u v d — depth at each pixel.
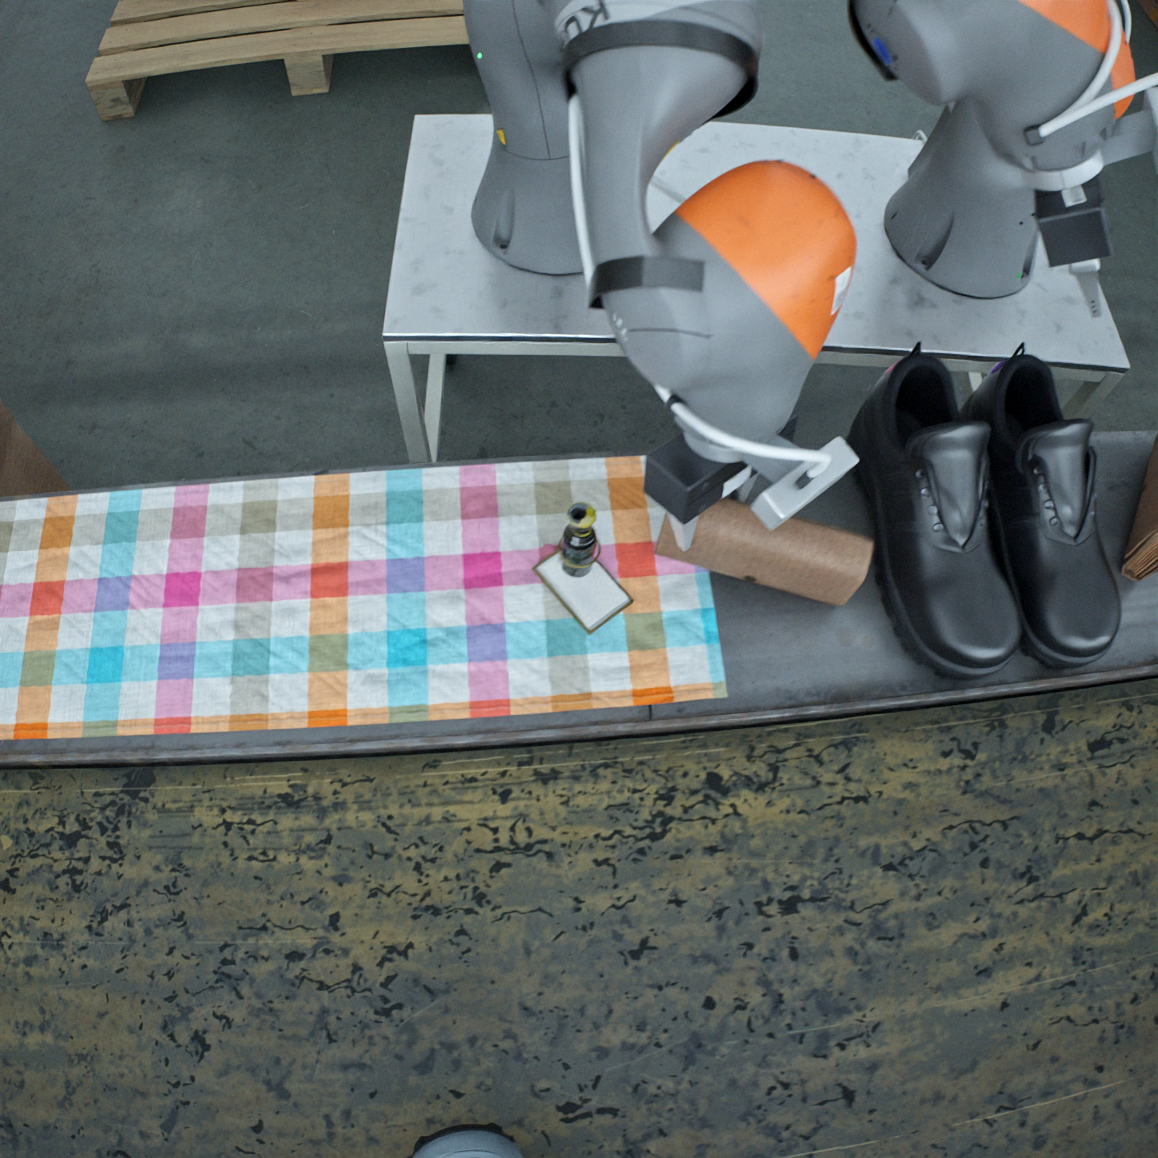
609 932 0.753
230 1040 0.699
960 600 0.813
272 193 2.127
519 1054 0.707
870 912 0.765
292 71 2.223
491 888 0.766
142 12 2.267
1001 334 1.222
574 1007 0.726
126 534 0.894
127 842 0.765
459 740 0.809
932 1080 0.701
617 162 0.559
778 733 0.833
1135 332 2.053
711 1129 0.684
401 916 0.752
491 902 0.761
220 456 1.802
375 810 0.791
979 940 0.754
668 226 0.589
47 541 0.888
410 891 0.762
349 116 2.258
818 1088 0.699
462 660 0.852
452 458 1.816
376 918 0.751
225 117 2.256
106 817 0.774
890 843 0.792
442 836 0.783
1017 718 0.845
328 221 2.087
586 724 0.832
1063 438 0.810
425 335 1.180
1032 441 0.826
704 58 0.535
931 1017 0.725
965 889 0.774
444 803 0.796
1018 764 0.825
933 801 0.809
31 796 0.777
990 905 0.768
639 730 0.823
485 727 0.827
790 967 0.744
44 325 1.941
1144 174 2.333
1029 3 0.474
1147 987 0.732
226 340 1.928
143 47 2.215
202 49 2.177
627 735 0.835
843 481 0.951
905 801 0.808
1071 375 1.239
